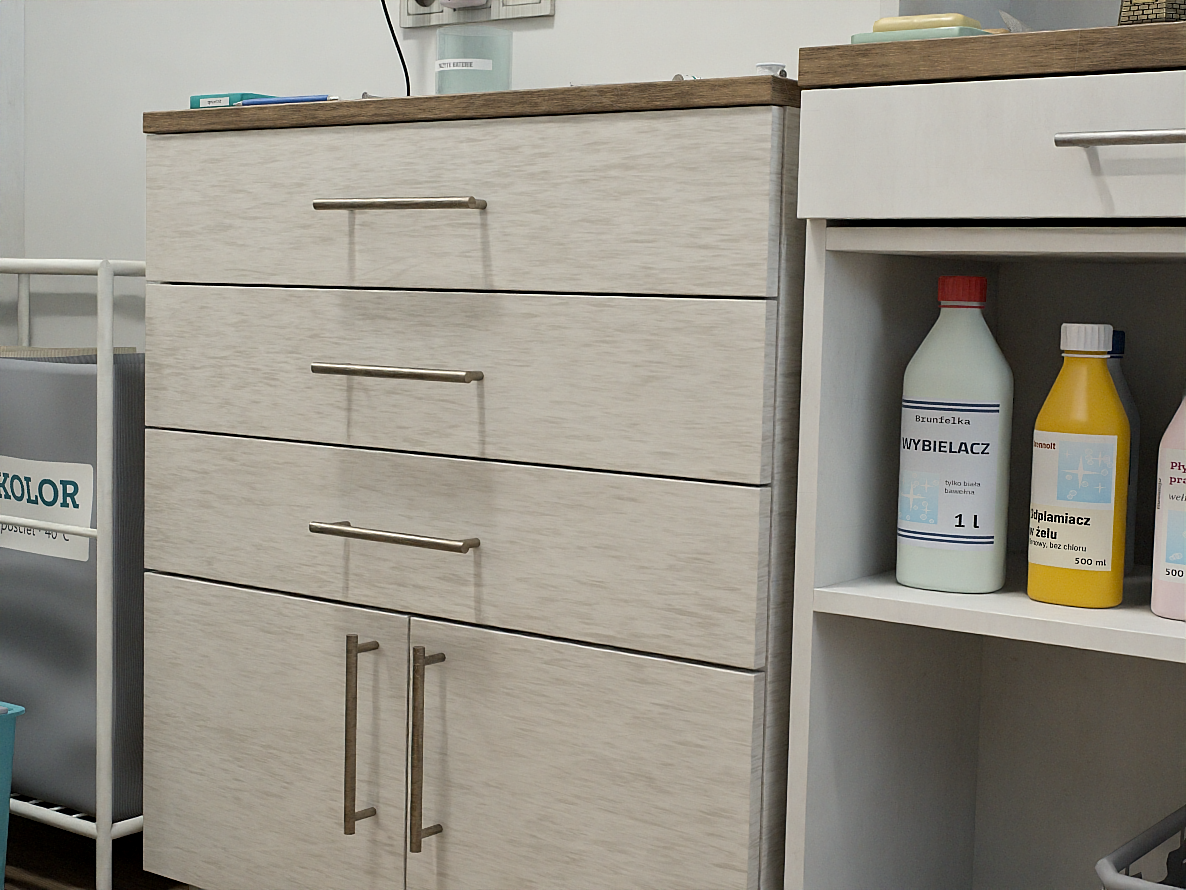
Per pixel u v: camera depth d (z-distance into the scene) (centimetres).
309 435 174.2
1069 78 127.8
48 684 203.0
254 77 227.3
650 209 149.4
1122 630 129.5
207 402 182.5
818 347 143.0
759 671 147.2
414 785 163.4
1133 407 154.1
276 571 177.9
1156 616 135.3
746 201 143.9
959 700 168.4
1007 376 143.1
